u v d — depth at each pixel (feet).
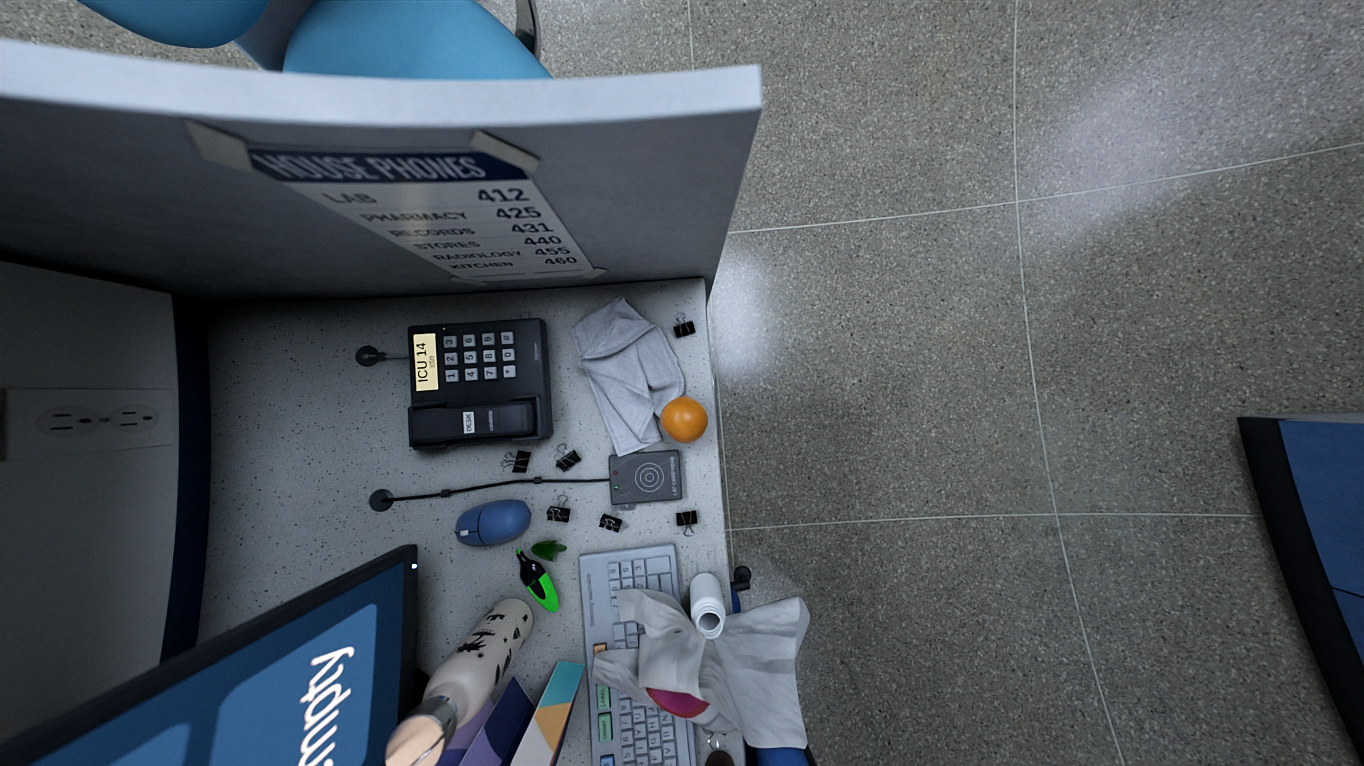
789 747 1.583
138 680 0.881
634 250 1.502
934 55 4.442
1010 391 4.283
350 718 1.209
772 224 4.366
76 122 0.857
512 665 1.802
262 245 1.329
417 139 0.852
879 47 4.448
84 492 1.461
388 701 1.318
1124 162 4.386
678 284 1.879
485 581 1.817
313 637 1.111
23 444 1.369
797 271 4.343
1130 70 4.424
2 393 1.356
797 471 4.244
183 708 0.910
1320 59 4.415
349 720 1.207
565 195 1.082
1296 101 4.401
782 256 4.350
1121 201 4.369
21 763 0.776
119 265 1.491
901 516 4.224
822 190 4.383
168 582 1.619
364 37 2.547
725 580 1.817
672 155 0.942
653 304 1.875
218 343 1.865
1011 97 4.420
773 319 4.319
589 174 0.993
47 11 4.433
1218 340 4.305
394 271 1.573
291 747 1.081
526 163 0.927
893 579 4.195
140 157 0.938
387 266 1.520
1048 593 4.194
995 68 4.433
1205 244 4.347
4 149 0.948
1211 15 4.440
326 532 1.828
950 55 4.441
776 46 4.451
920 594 4.189
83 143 0.910
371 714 1.267
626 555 1.783
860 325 4.316
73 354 1.462
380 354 1.838
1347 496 3.705
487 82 0.817
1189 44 4.430
